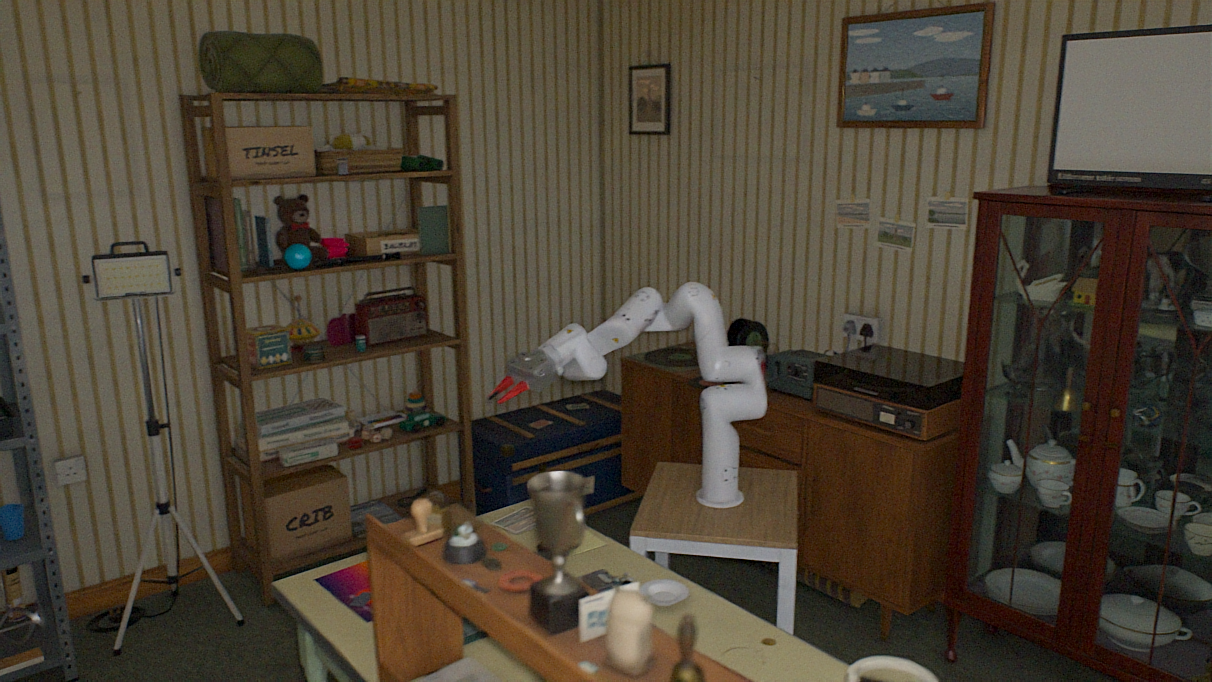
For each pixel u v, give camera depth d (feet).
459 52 12.544
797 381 10.533
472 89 12.772
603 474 13.243
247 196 11.090
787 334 12.047
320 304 11.920
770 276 12.116
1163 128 7.707
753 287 12.379
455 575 4.481
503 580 4.367
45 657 9.305
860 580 9.893
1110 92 7.960
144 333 10.626
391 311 11.634
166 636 10.259
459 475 13.791
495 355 13.819
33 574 10.335
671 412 11.896
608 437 13.150
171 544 10.273
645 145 13.591
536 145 13.615
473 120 12.869
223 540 11.659
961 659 9.680
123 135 10.125
